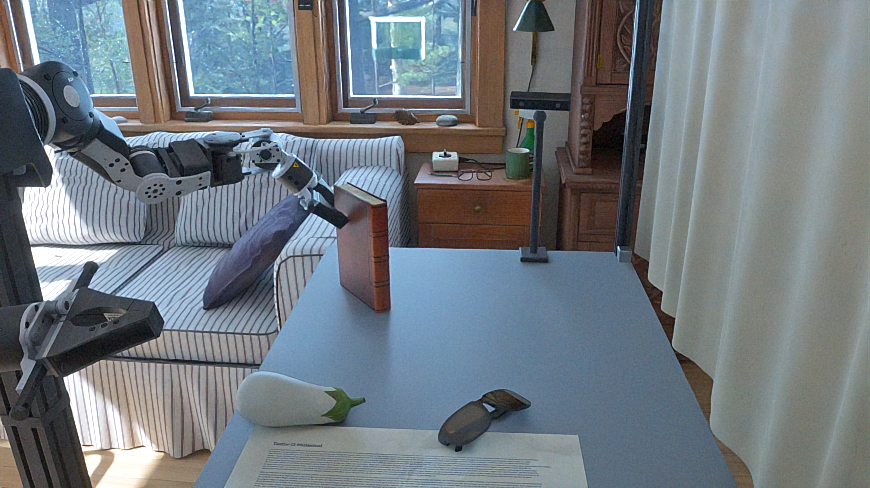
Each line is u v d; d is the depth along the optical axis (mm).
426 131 2582
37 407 872
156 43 2617
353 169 2470
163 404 1945
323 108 2615
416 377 1081
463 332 1214
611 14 2053
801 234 744
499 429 957
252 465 888
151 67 2615
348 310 1293
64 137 901
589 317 1262
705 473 868
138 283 2182
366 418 983
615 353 1144
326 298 1341
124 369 1951
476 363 1118
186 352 1939
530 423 970
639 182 2178
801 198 746
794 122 748
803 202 742
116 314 583
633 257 2303
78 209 2393
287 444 928
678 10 1215
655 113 1410
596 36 2079
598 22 2065
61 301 573
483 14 2430
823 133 695
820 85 704
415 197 2732
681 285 1125
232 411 1952
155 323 574
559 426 963
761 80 834
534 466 885
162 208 2612
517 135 2602
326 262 1504
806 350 699
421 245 2459
